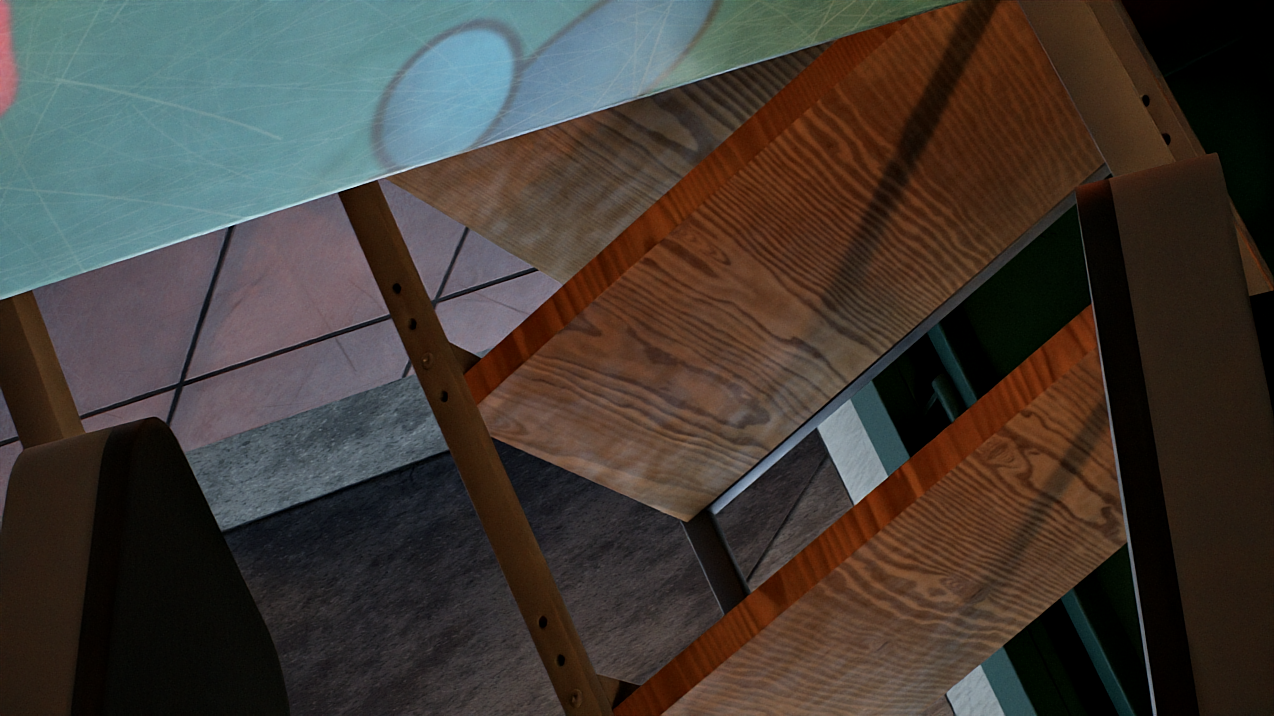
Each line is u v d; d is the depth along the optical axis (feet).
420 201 6.834
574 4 1.152
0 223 1.033
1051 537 6.101
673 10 1.204
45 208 1.043
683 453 6.630
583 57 1.192
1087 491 5.974
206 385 6.943
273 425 7.333
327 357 7.204
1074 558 6.369
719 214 5.680
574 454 6.247
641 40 1.209
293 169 1.127
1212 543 0.329
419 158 1.180
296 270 6.748
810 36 1.299
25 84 0.973
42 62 0.969
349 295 7.006
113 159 1.044
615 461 6.421
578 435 6.173
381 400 7.589
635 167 6.840
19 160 1.008
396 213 6.812
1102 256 0.361
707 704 5.583
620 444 6.357
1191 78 8.670
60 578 0.380
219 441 7.225
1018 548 6.012
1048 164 6.509
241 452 7.349
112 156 1.042
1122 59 5.191
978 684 8.247
